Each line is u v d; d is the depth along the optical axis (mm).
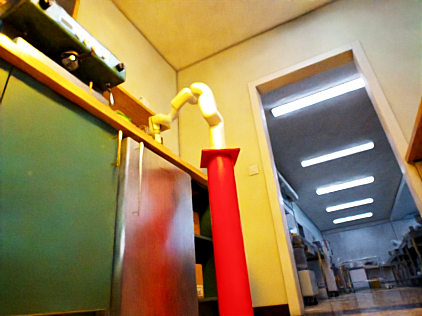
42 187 879
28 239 795
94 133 1150
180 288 1305
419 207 1945
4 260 725
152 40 3102
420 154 1891
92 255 973
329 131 5248
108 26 2489
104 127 1214
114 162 1177
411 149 1804
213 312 1703
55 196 910
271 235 2250
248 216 2398
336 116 4819
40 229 834
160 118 2043
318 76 3883
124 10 2757
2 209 756
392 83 2281
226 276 1305
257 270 2193
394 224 12457
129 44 2724
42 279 797
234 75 3091
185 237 1471
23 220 797
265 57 2993
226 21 2982
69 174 984
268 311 2036
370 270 12259
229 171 1563
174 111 2110
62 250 878
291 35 2951
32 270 780
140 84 2700
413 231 4699
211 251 1898
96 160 1118
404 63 2299
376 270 12161
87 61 1411
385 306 1816
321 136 5387
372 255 12440
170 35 3069
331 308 2274
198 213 2030
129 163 1235
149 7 2756
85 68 1450
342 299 3908
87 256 954
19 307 724
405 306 1638
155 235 1254
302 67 2718
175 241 1379
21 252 768
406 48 2340
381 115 2237
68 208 941
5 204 766
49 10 1198
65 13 1279
